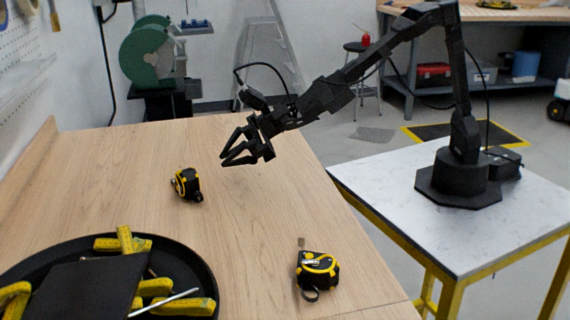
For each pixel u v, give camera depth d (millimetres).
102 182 1010
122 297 582
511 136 3359
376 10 3938
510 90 4476
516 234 840
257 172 1036
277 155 1116
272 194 944
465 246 815
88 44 1899
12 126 1006
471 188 944
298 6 3775
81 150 1178
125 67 1634
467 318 1735
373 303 648
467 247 812
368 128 3578
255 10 3713
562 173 2814
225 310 644
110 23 2504
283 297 666
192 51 3757
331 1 3815
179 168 1065
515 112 3877
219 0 3611
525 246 818
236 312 640
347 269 720
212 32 2619
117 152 1159
